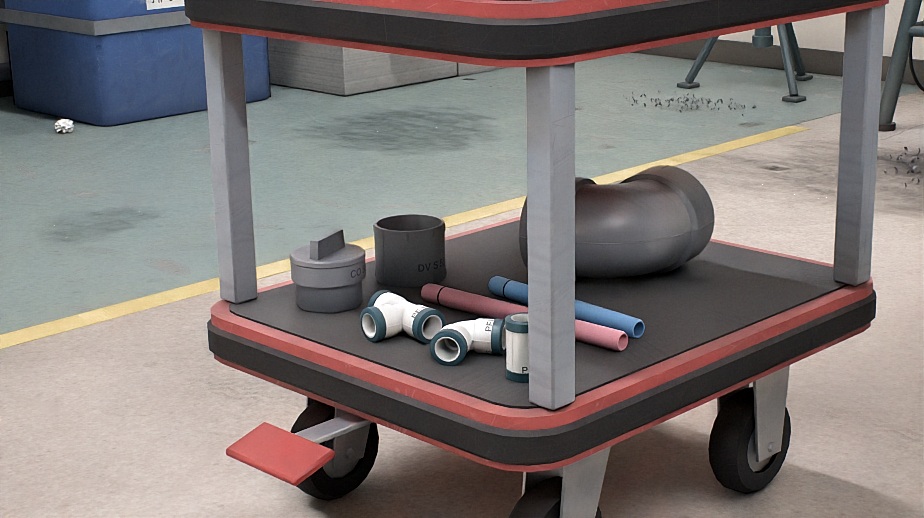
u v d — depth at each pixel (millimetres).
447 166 2834
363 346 1264
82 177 2809
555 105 1056
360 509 1425
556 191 1073
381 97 3562
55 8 3306
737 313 1327
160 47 3329
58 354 1865
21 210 2574
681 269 1459
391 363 1222
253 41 3503
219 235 1376
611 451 1543
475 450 1134
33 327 1967
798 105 3353
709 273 1445
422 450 1556
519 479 1482
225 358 1350
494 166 2826
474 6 1044
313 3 1163
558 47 1039
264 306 1374
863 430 1582
